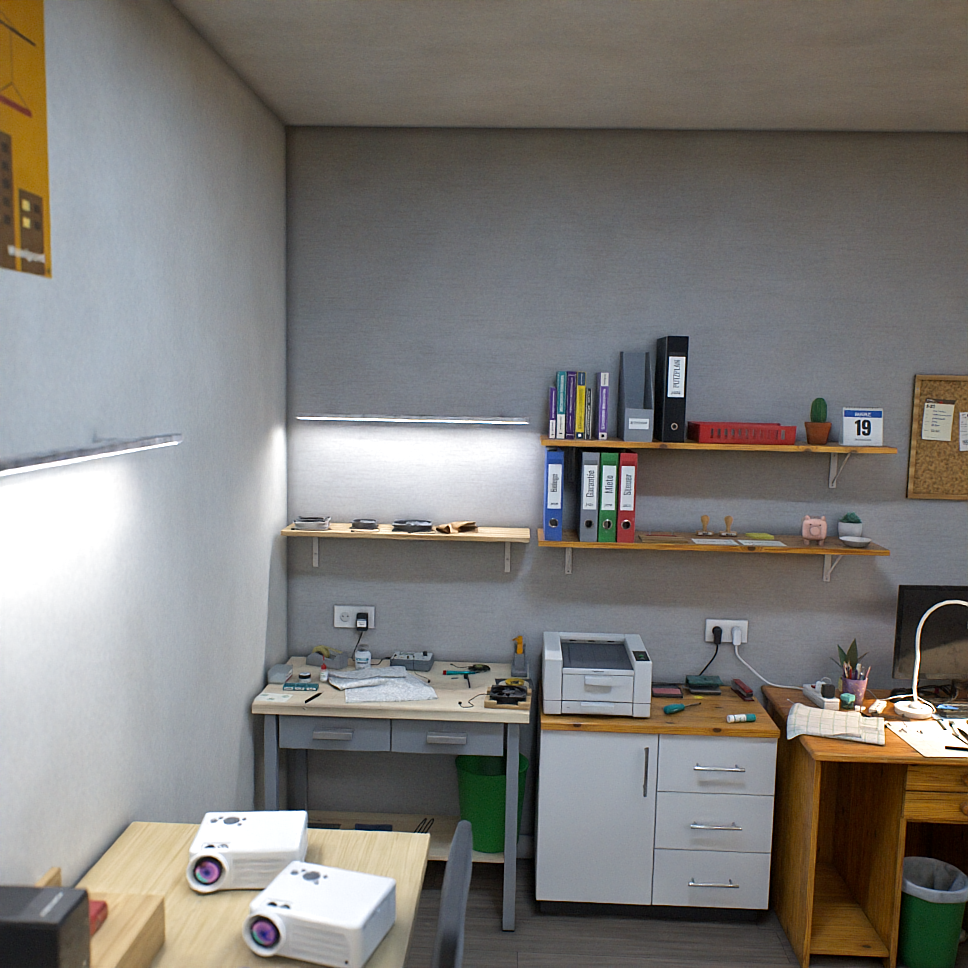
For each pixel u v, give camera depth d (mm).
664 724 3194
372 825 3562
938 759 2905
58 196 1807
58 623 1850
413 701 3191
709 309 3478
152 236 2264
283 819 2043
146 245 2230
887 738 3053
